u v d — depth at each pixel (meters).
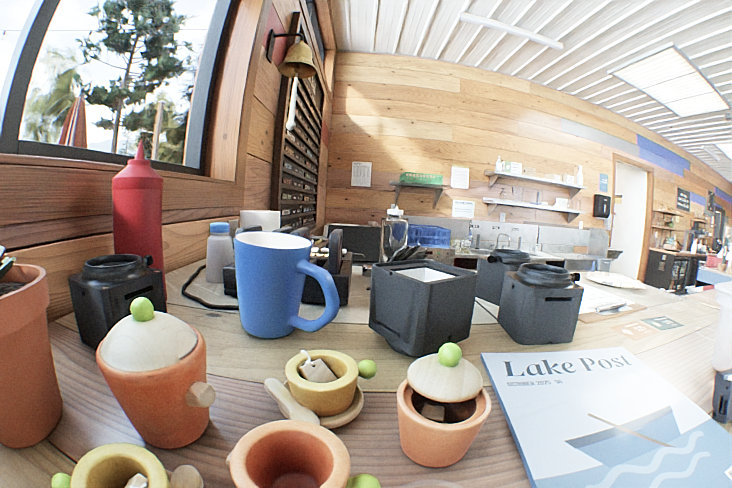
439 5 1.939
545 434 0.143
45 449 0.053
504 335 0.325
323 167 2.825
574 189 3.192
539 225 3.327
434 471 0.130
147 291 0.226
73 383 0.123
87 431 0.091
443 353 0.157
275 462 0.111
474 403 0.146
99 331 0.174
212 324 0.301
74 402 0.106
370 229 2.756
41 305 0.086
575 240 3.383
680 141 3.105
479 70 3.031
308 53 0.902
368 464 0.136
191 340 0.135
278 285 0.272
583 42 1.883
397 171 3.152
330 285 0.272
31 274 0.102
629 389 0.167
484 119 3.118
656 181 3.368
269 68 0.961
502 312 0.357
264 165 1.086
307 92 1.597
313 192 2.147
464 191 3.220
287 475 0.112
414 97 3.048
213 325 0.299
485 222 3.276
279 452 0.113
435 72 3.015
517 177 3.024
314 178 2.195
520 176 2.947
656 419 0.118
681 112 2.176
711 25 0.626
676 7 0.774
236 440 0.139
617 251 3.053
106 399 0.128
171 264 0.510
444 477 0.125
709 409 0.096
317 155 2.205
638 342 0.260
